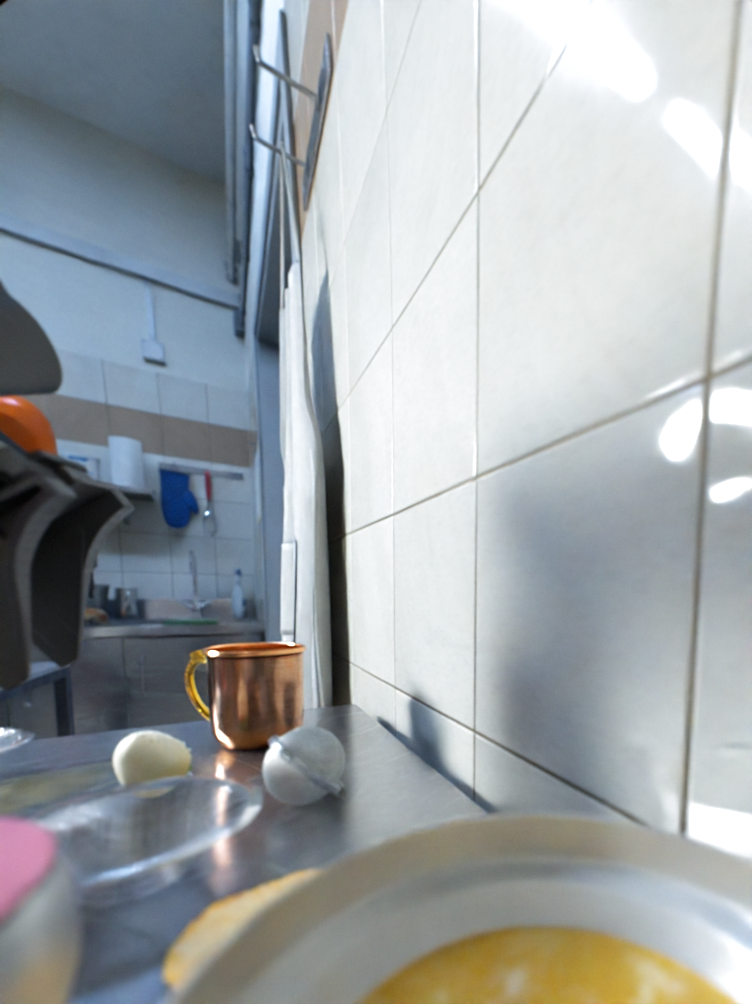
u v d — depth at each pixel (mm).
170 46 1894
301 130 864
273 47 1078
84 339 2245
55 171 2165
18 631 266
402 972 146
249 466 2624
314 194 809
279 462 1914
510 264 308
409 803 325
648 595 221
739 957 142
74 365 2231
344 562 748
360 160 576
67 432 2237
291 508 872
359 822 297
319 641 729
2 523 254
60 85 2055
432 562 441
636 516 225
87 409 2264
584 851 179
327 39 648
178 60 1940
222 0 1747
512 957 153
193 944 188
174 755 318
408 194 452
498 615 341
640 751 229
